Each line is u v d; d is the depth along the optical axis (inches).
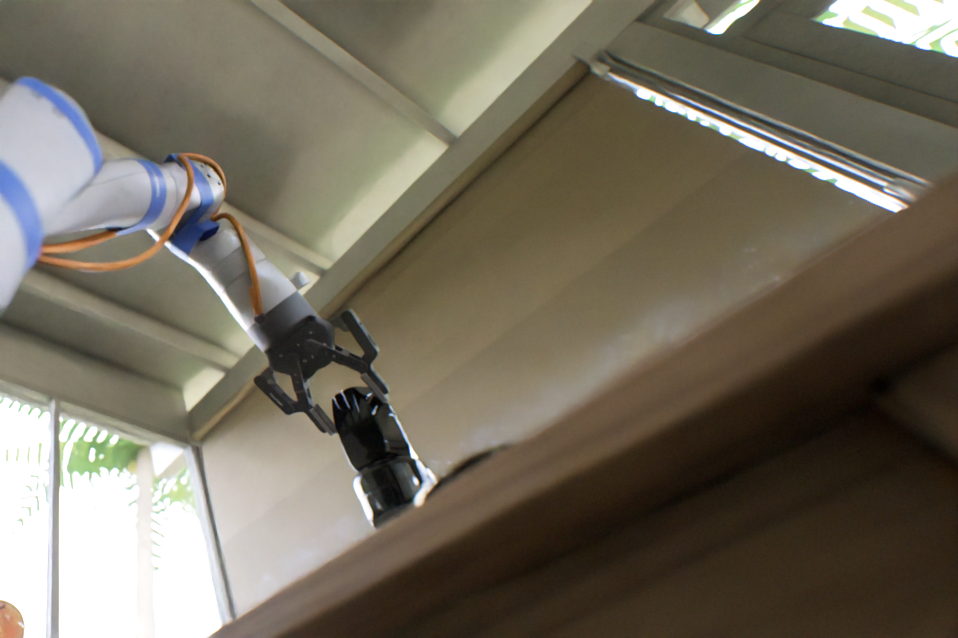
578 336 55.86
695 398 8.43
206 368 115.24
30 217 12.15
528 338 59.95
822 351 7.62
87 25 72.72
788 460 8.98
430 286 73.15
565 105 65.68
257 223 91.51
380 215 93.47
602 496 9.83
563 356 56.39
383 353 75.95
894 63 45.30
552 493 9.71
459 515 10.82
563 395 55.19
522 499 9.99
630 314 52.65
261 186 88.94
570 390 54.84
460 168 77.08
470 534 10.58
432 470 64.15
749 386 8.05
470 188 73.10
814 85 48.08
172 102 79.68
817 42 49.90
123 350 110.79
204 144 83.96
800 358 7.71
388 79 79.05
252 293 24.98
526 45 76.96
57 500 83.02
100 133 81.77
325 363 25.27
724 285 47.50
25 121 14.02
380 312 78.93
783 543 8.73
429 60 77.63
